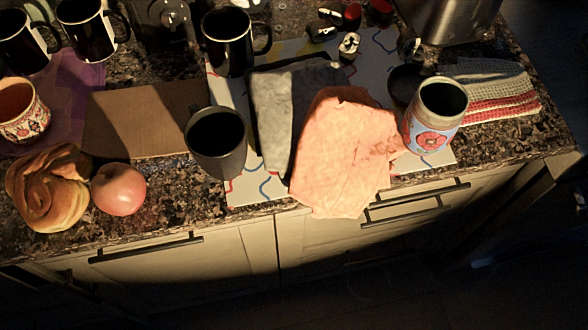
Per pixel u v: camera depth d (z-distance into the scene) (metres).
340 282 1.522
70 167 0.636
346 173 0.655
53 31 0.735
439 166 0.702
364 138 0.675
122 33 0.821
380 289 1.513
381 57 0.803
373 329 1.450
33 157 0.647
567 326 1.460
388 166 0.676
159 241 0.816
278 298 1.491
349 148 0.664
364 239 1.117
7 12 0.723
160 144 0.704
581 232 1.404
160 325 1.438
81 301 1.088
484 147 0.721
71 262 0.812
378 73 0.785
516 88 0.746
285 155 0.669
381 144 0.681
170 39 0.777
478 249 1.203
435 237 1.292
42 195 0.608
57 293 0.990
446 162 0.703
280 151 0.668
